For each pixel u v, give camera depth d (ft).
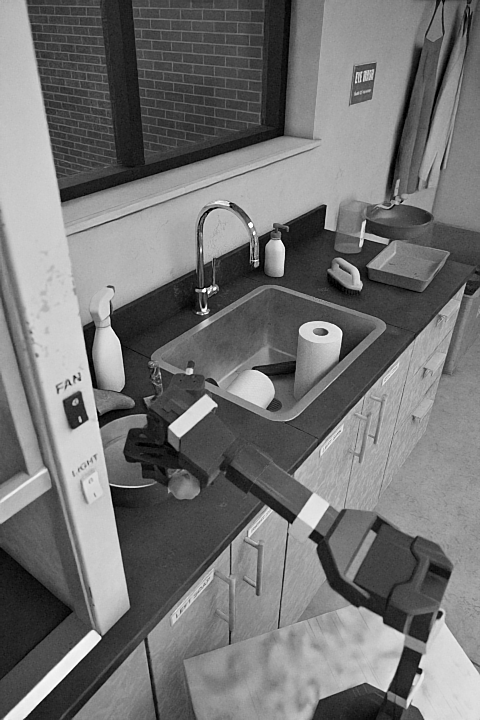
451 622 5.755
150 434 2.262
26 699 2.357
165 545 3.063
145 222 4.647
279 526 3.941
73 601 2.589
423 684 2.906
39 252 1.580
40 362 1.724
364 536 1.937
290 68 6.197
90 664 2.513
